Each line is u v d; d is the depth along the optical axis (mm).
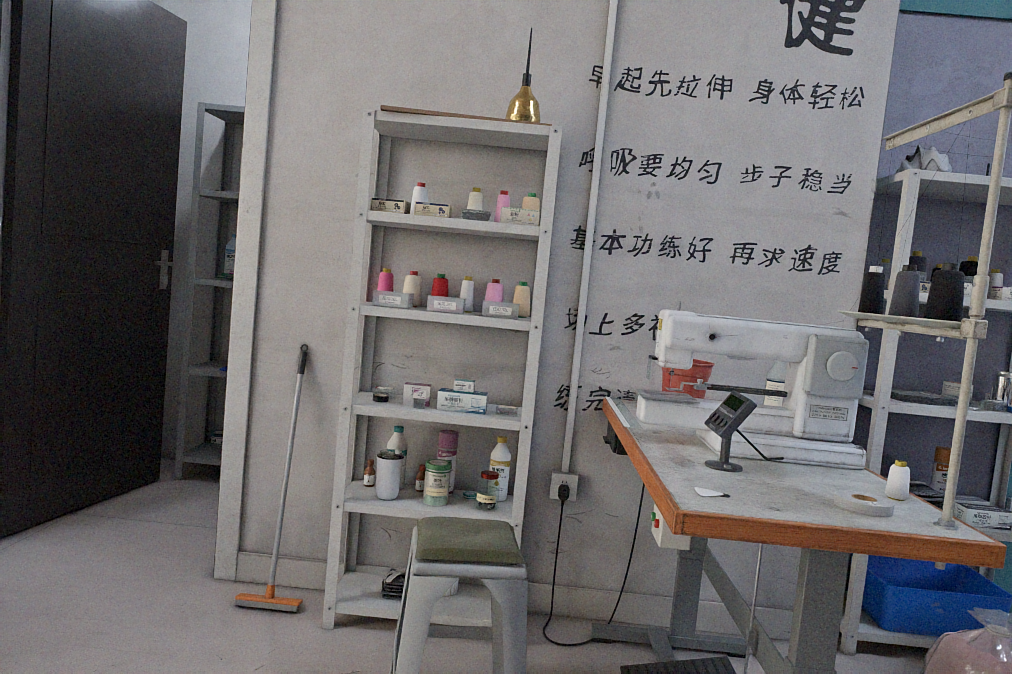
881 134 2349
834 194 2368
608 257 2406
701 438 1824
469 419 2186
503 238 2412
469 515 2208
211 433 3755
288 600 2329
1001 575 2730
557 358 2436
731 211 2382
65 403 2884
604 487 2462
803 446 1670
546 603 2485
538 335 2157
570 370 2437
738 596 1933
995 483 2698
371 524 2498
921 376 2698
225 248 3791
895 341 2320
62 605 2233
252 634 2170
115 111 2973
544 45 2363
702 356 2419
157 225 3292
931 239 2661
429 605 1682
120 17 2948
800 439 1719
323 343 2457
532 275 2418
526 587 1711
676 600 2310
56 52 2664
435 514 2211
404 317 2171
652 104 2366
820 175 2363
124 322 3155
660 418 1746
